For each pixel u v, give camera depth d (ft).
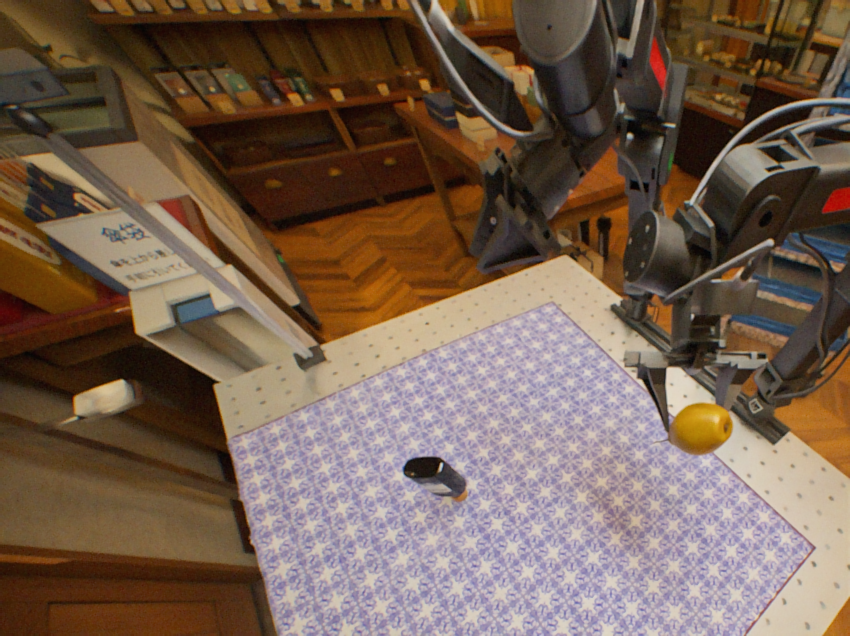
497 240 0.957
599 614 1.570
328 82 6.877
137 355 4.096
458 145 4.339
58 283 2.453
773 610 1.625
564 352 2.512
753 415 2.135
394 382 2.261
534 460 1.997
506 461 1.982
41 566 2.201
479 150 4.287
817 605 1.648
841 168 0.786
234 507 3.862
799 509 1.924
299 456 1.924
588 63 0.655
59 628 2.172
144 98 5.908
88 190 3.376
